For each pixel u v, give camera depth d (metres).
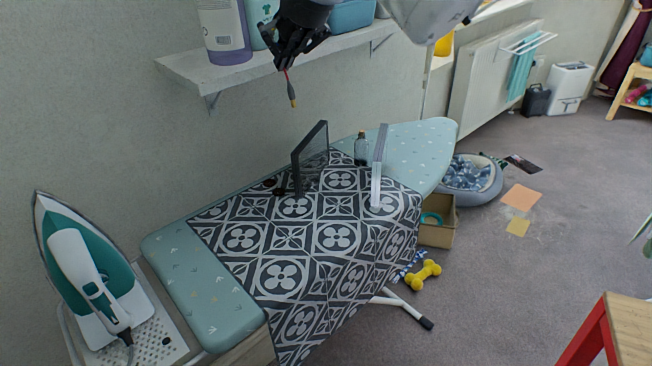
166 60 0.674
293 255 0.729
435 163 0.972
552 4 2.630
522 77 2.529
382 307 1.591
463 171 2.144
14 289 0.696
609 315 0.641
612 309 0.644
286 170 0.977
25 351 0.762
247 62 0.644
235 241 0.769
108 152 0.702
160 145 0.766
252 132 0.913
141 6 0.637
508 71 2.488
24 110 0.590
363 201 0.856
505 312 1.547
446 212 2.035
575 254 1.783
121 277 0.633
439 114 2.374
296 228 0.792
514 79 2.453
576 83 2.769
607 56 2.861
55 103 0.613
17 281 0.693
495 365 1.372
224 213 0.845
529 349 1.416
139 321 0.640
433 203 2.021
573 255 1.779
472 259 1.785
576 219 1.978
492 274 1.708
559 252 1.798
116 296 0.644
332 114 1.086
